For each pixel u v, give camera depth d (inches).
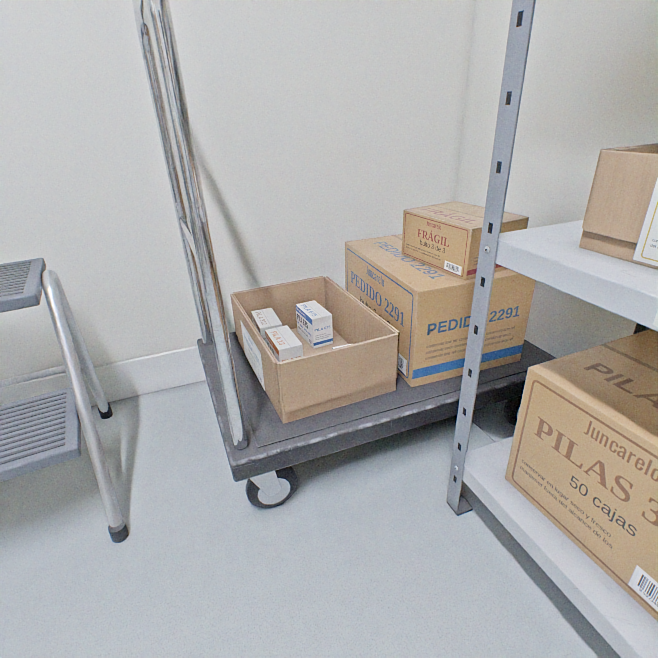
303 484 35.07
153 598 27.33
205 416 43.27
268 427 31.26
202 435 40.77
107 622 26.14
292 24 37.93
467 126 47.08
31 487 35.85
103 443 40.30
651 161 17.18
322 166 44.10
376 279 37.47
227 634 25.30
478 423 40.84
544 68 37.06
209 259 23.30
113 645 25.00
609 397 22.03
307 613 26.18
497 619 25.48
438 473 35.57
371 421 31.61
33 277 29.65
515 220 32.61
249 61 37.93
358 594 27.07
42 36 32.43
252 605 26.72
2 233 36.69
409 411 32.50
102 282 41.17
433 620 25.56
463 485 34.38
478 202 47.83
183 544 30.64
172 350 46.58
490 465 29.83
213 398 34.95
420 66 43.45
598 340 37.40
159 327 45.00
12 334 40.24
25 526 32.47
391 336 31.92
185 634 25.38
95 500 34.40
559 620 25.31
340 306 41.18
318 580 27.96
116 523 30.77
